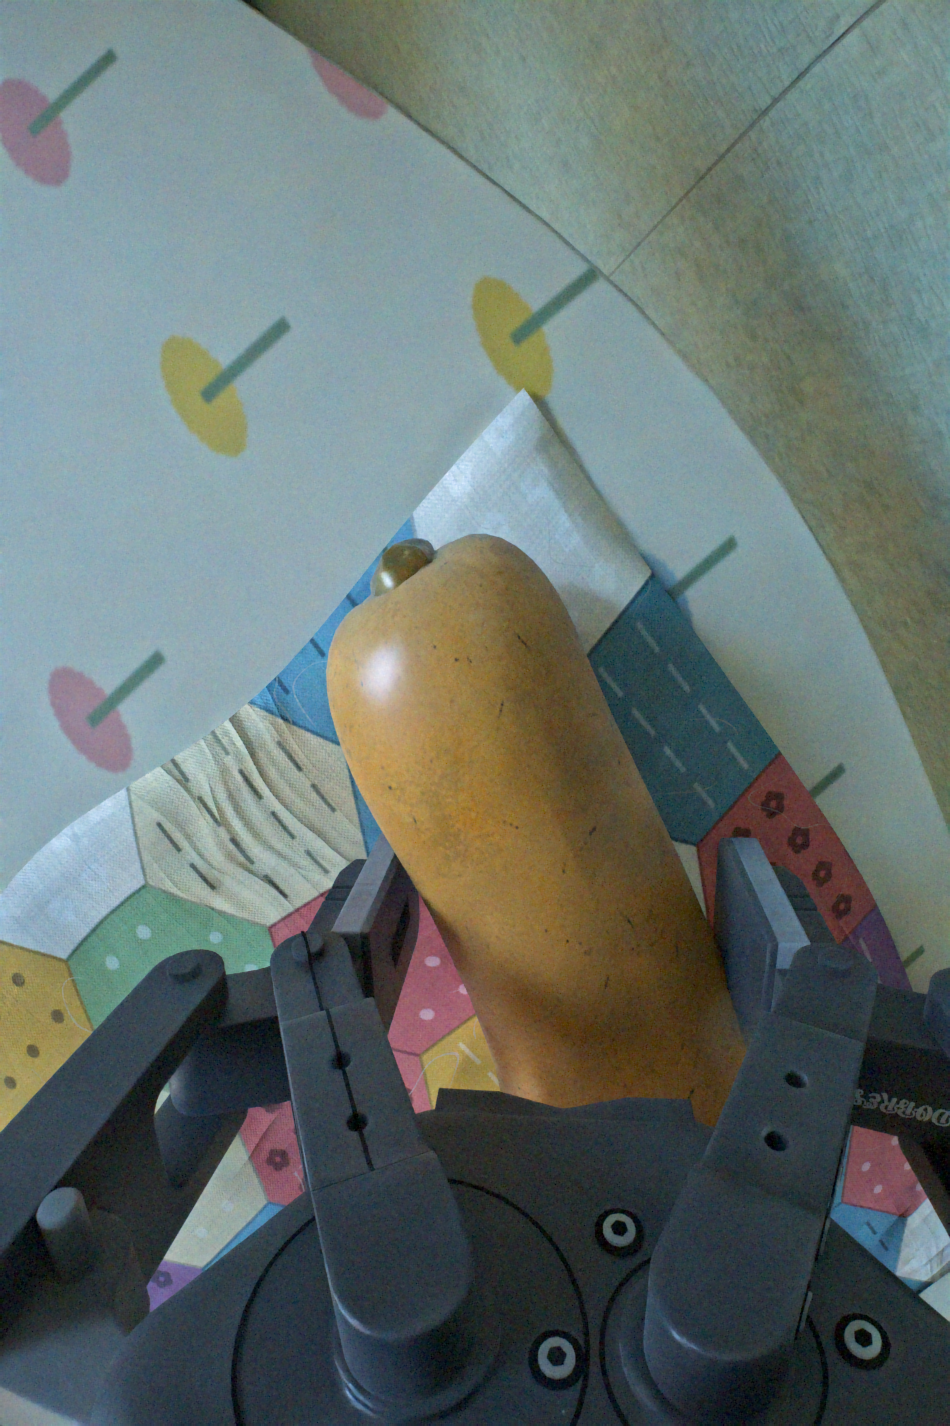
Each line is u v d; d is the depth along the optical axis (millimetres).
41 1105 81
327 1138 71
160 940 164
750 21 165
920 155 147
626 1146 76
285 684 154
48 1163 74
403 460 148
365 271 139
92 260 132
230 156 131
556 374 147
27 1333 63
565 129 285
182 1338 58
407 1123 73
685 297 283
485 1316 59
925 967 193
